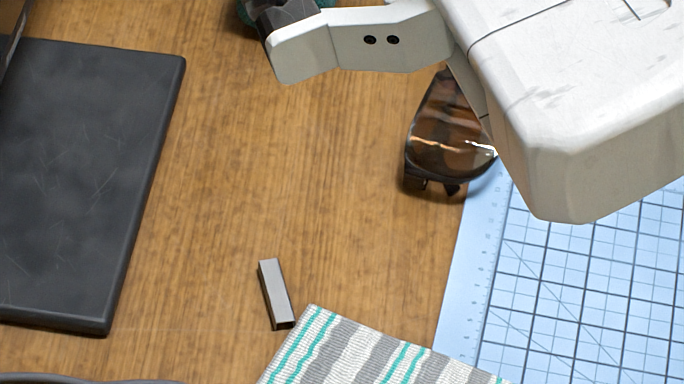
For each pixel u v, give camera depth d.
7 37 0.879
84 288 0.903
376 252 0.950
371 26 0.465
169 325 0.905
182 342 0.897
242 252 0.944
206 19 1.079
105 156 0.973
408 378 0.881
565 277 0.940
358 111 1.028
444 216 0.972
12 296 0.896
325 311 0.913
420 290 0.932
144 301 0.915
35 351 0.887
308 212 0.968
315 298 0.924
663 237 0.965
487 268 0.941
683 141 0.432
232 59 1.054
